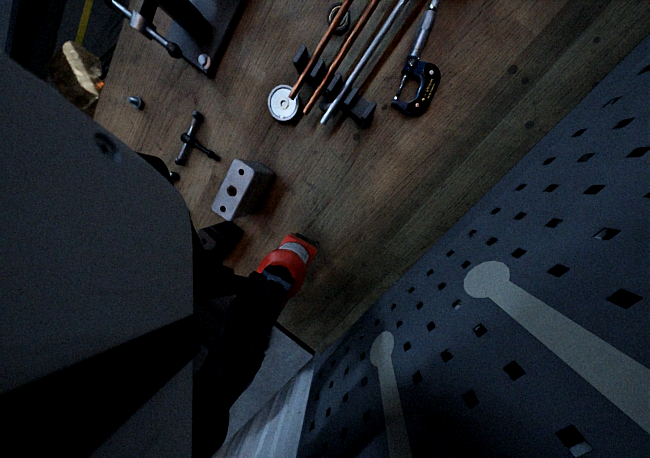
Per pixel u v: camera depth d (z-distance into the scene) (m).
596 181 0.172
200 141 0.362
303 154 0.340
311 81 0.292
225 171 0.368
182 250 0.056
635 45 0.249
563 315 0.133
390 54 0.290
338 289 0.386
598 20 0.249
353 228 0.355
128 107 0.368
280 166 0.350
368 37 0.289
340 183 0.341
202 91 0.342
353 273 0.374
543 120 0.280
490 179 0.306
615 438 0.090
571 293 0.137
